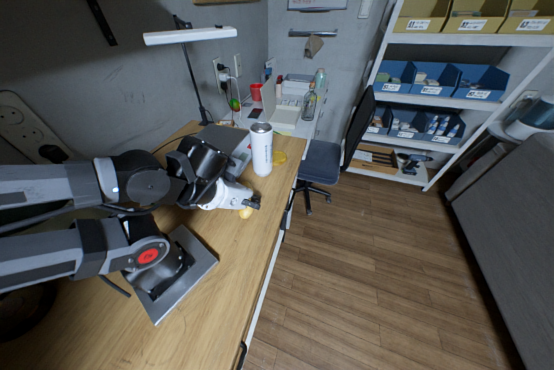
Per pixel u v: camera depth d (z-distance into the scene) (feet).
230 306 1.111
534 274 2.656
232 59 3.690
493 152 3.766
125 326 1.056
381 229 4.501
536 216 2.791
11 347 1.004
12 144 1.289
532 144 3.069
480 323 3.176
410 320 3.232
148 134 2.292
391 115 4.621
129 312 1.104
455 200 4.389
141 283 0.991
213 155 0.901
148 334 1.028
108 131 1.858
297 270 3.877
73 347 0.997
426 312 3.306
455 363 2.842
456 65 4.081
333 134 6.434
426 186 5.185
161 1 2.070
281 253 4.145
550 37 2.803
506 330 3.102
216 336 1.014
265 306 3.438
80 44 1.515
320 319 3.276
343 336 3.104
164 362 0.946
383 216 4.764
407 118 5.123
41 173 0.558
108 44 1.695
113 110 1.858
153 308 1.066
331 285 3.658
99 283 1.224
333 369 2.832
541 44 2.875
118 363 0.948
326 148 4.415
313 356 2.941
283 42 5.092
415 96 3.878
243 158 2.034
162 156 2.220
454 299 3.435
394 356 2.916
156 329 1.043
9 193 0.496
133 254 0.810
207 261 1.251
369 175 5.599
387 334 3.107
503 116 4.558
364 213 4.845
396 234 4.397
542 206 2.748
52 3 1.326
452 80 3.784
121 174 0.671
